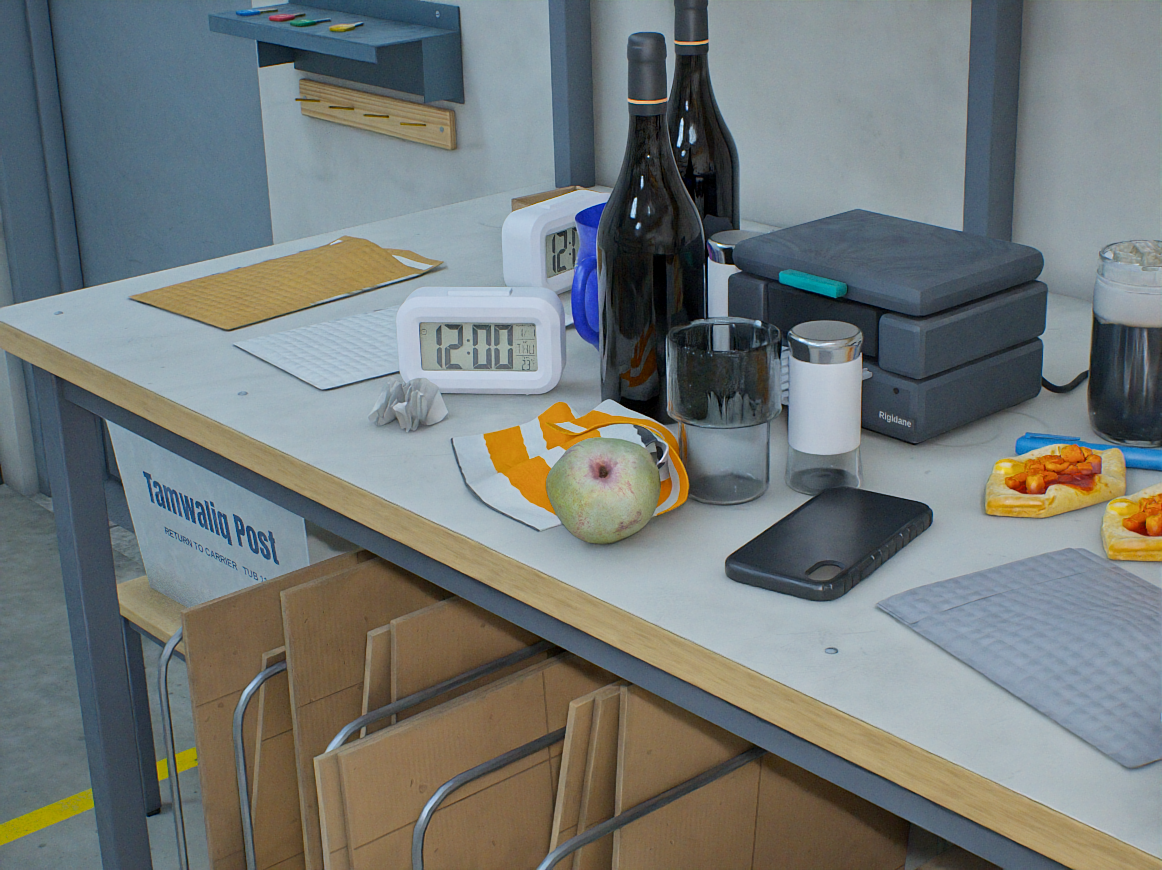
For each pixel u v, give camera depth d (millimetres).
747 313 1553
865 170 1972
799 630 1191
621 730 1603
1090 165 1767
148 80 3352
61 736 2938
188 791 2779
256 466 1538
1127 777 1021
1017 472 1378
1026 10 1776
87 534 1930
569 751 1597
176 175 3363
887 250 1505
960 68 1849
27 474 3829
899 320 1437
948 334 1444
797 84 2011
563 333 1602
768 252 1524
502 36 2354
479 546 1329
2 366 3760
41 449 3796
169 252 3454
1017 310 1493
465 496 1406
